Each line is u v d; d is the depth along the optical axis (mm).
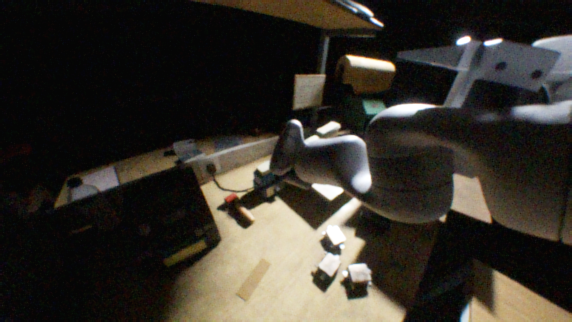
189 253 405
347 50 2942
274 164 246
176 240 367
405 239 524
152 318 308
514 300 338
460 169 145
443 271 1230
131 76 3872
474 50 110
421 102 2806
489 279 388
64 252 354
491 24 1762
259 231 526
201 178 689
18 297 207
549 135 50
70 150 2381
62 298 286
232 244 481
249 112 2792
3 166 1869
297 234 527
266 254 465
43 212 342
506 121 64
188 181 462
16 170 1829
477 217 405
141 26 3899
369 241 516
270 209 605
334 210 620
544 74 86
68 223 416
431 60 131
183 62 5826
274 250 477
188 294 359
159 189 500
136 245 326
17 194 701
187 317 321
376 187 143
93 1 2335
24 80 2248
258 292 381
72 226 427
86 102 3881
